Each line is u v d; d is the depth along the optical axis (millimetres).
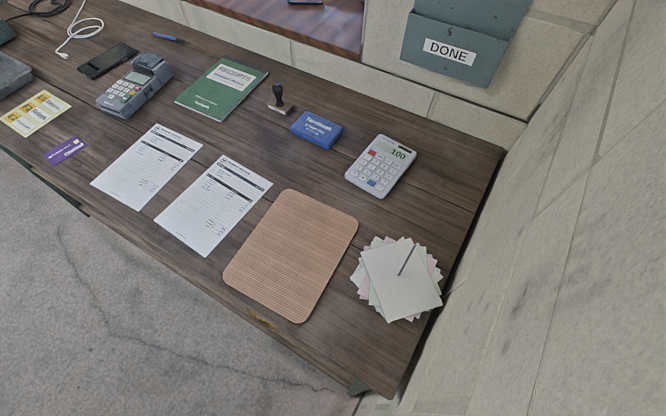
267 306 588
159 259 1527
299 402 1311
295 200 701
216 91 875
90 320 1490
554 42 567
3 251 1674
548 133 487
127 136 811
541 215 326
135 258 1640
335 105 852
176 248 655
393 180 710
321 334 567
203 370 1377
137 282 1577
